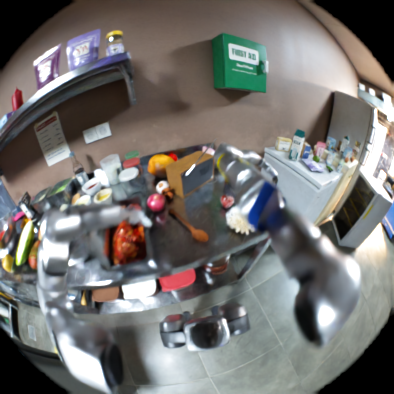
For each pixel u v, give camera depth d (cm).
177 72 57.3
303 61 57.7
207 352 59.2
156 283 82.6
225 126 88.0
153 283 75.4
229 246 39.4
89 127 59.6
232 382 33.6
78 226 16.5
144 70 51.3
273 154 95.5
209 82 65.6
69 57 19.0
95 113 56.4
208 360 53.5
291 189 87.2
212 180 66.0
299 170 75.8
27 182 54.5
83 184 66.9
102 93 51.1
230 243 40.1
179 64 54.2
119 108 60.4
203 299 94.2
